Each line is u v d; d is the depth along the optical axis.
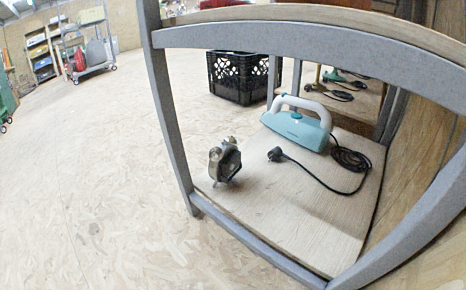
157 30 0.238
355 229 0.345
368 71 0.100
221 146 0.431
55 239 0.426
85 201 0.578
